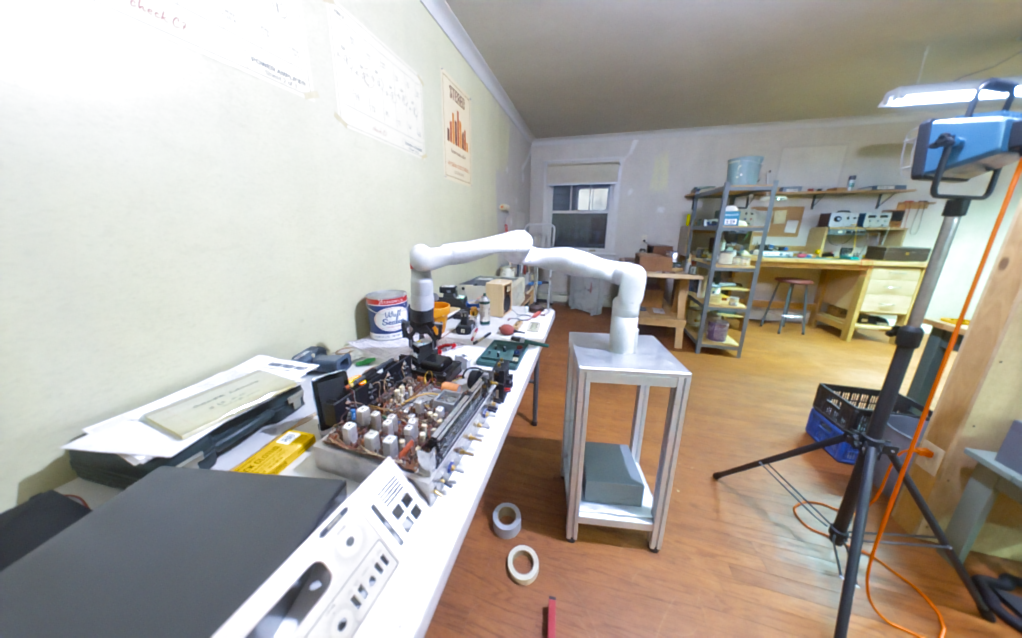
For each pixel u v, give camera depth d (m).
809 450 1.054
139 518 0.401
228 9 0.746
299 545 0.377
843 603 0.795
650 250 4.033
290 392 0.732
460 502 0.516
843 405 1.532
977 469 1.022
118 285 0.606
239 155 0.793
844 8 1.621
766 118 3.266
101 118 0.569
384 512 0.445
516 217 3.717
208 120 0.725
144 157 0.627
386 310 1.191
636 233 4.105
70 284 0.549
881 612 0.941
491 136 2.639
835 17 1.691
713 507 1.287
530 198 4.400
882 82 2.436
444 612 0.930
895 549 1.126
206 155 0.726
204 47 0.707
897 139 3.176
